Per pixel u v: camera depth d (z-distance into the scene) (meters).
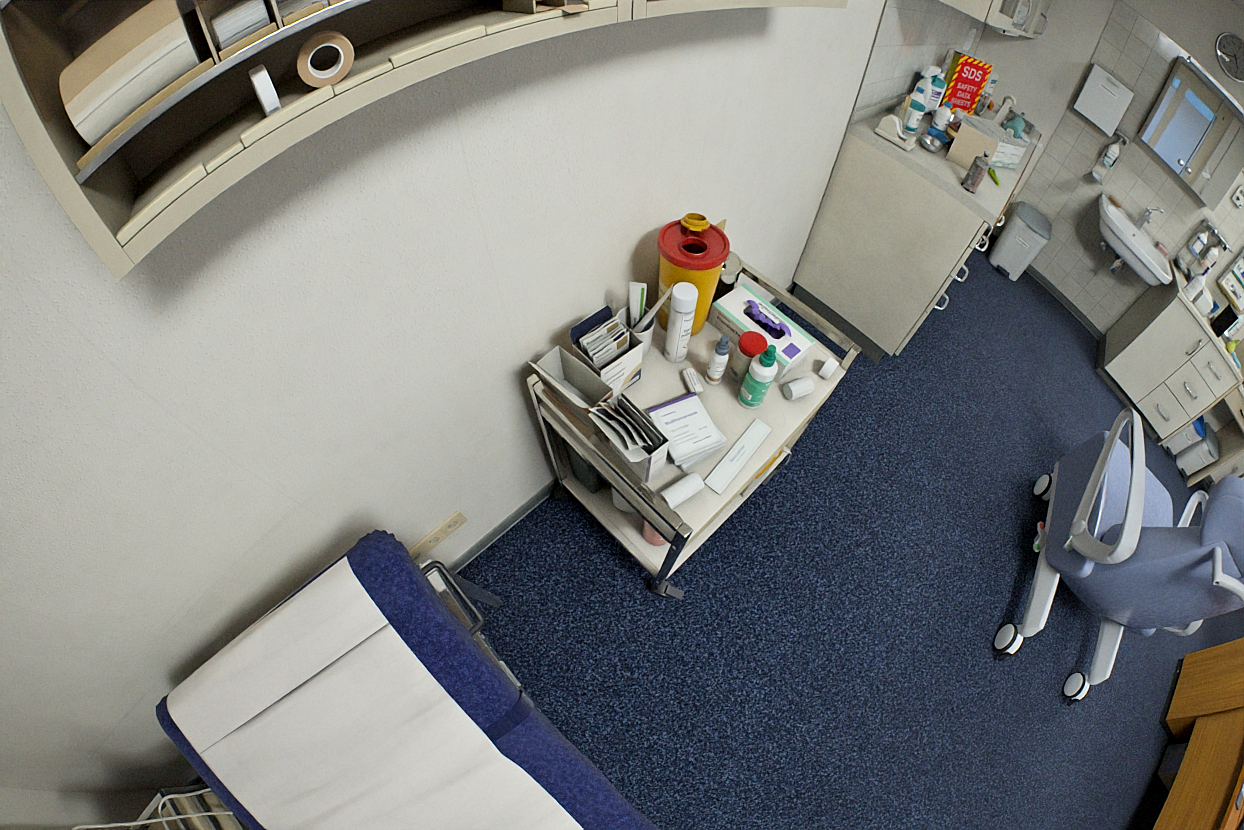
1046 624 1.295
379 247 0.539
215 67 0.154
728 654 1.323
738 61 0.739
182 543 0.515
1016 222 2.002
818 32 0.809
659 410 0.945
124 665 0.463
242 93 0.264
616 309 1.103
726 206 1.125
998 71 1.654
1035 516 1.528
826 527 1.526
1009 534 1.494
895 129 1.175
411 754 0.564
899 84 1.301
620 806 0.626
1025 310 2.147
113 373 0.308
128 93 0.120
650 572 1.254
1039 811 0.893
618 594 1.413
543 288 0.858
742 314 1.028
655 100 0.693
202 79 0.152
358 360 0.636
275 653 0.537
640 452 0.786
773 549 1.490
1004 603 1.357
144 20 0.094
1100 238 1.746
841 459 1.653
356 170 0.437
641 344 0.905
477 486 1.184
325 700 0.548
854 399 1.784
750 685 1.273
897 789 1.060
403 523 1.026
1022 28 1.027
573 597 1.404
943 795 1.021
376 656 0.591
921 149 1.224
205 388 0.439
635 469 0.893
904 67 1.225
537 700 1.240
